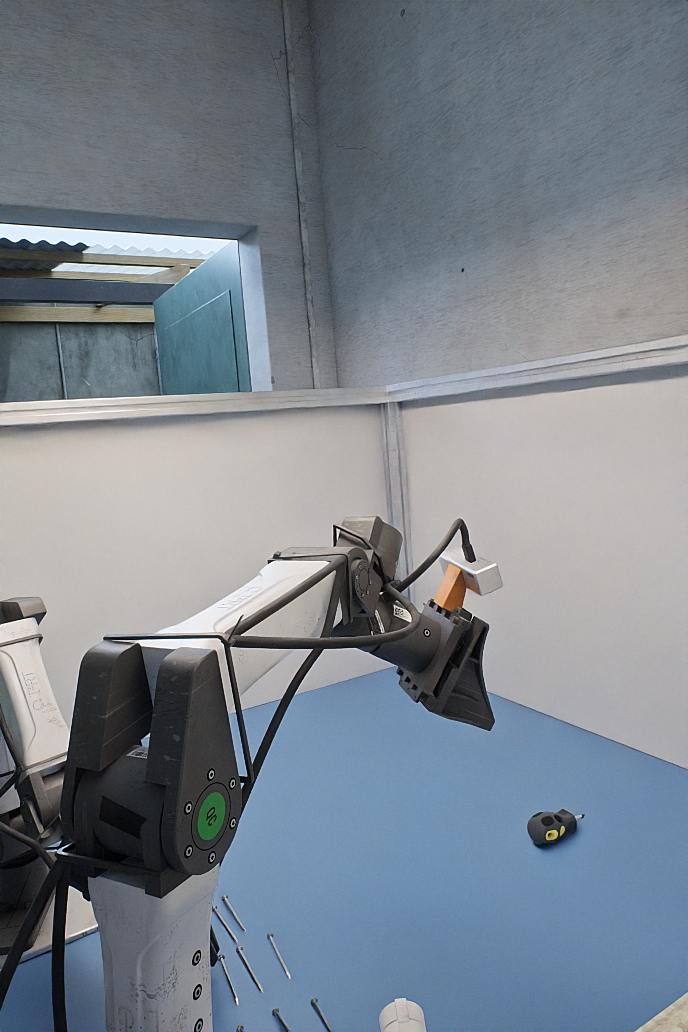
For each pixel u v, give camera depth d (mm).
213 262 2460
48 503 1365
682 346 1063
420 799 1152
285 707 534
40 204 1780
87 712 433
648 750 1240
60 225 1932
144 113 1899
